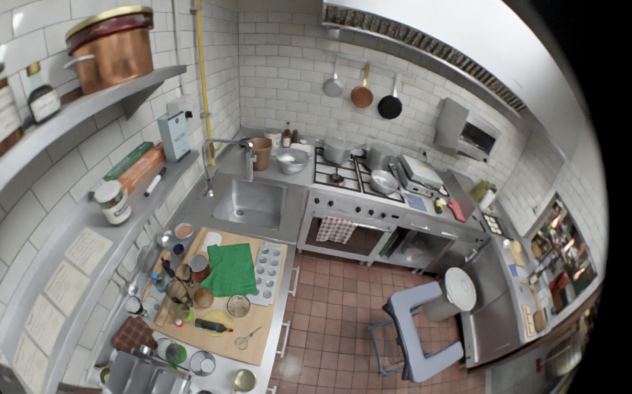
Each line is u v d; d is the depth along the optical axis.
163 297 0.867
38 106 0.179
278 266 0.966
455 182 1.421
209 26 0.881
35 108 0.176
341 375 1.311
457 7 0.227
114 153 0.616
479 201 1.431
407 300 1.028
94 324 0.599
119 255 0.433
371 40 1.049
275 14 1.090
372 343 1.469
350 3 0.438
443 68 0.942
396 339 0.988
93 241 0.433
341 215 1.548
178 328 0.759
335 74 1.341
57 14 0.159
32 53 0.168
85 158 0.494
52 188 0.395
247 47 1.350
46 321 0.272
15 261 0.283
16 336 0.216
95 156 0.534
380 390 1.174
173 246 1.065
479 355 0.910
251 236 1.123
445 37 0.370
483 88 0.786
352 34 1.066
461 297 1.177
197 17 0.693
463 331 1.243
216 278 0.905
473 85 0.881
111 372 0.398
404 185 1.465
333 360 1.404
